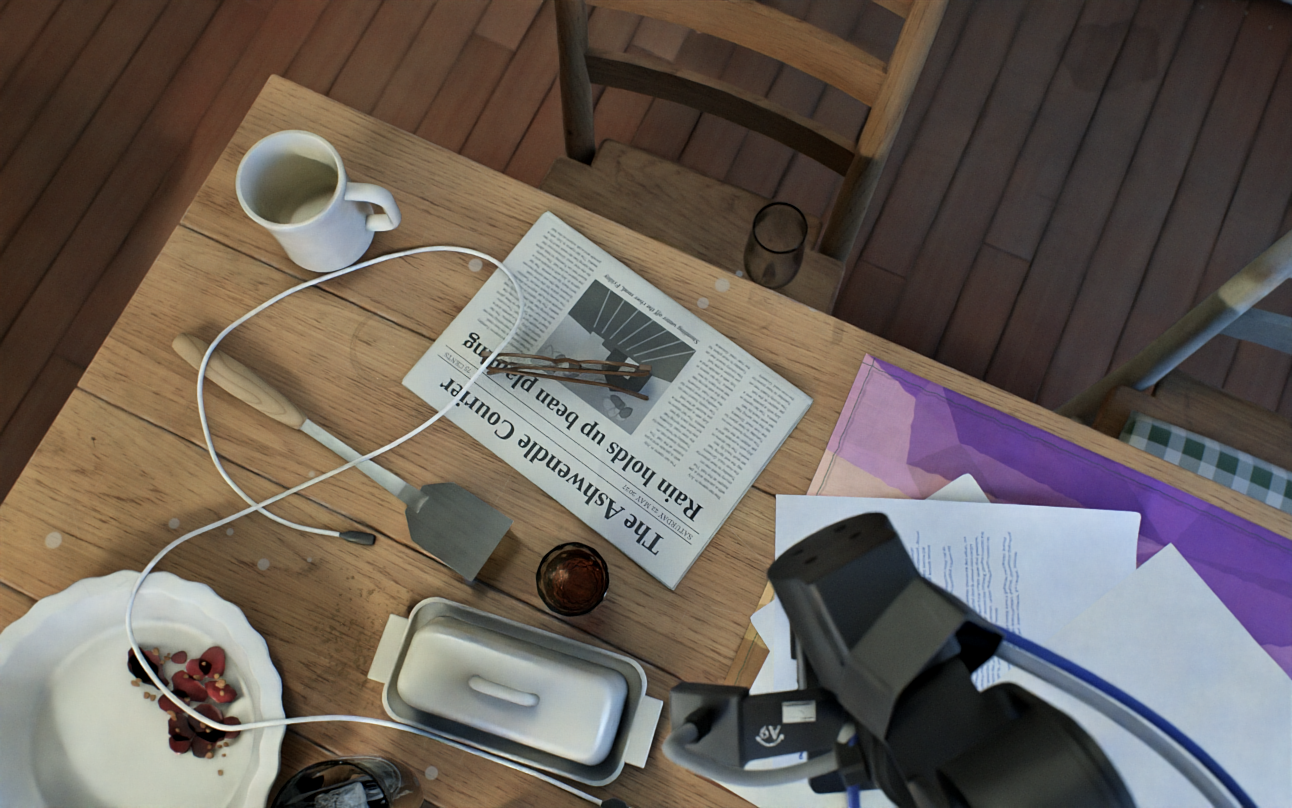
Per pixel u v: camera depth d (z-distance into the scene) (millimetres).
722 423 879
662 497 864
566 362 865
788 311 910
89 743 824
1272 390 1666
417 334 910
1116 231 1736
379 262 926
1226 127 1779
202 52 1842
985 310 1705
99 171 1788
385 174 947
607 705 771
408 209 938
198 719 816
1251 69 1805
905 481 871
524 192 941
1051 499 865
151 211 1768
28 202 1775
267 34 1849
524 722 768
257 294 920
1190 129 1779
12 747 814
